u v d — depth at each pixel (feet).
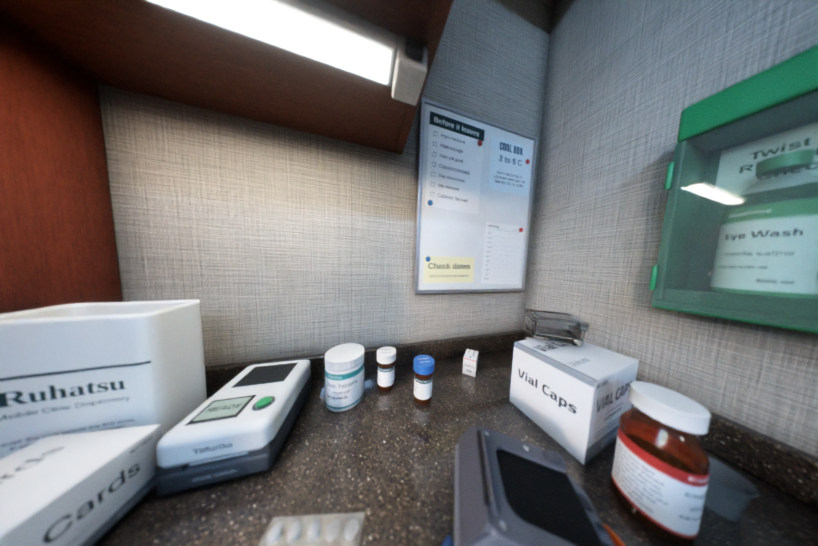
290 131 1.131
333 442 0.837
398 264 1.434
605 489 0.693
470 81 1.482
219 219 1.063
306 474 0.709
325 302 1.290
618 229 1.216
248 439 0.673
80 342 0.621
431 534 0.563
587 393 0.763
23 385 0.586
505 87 1.591
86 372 0.632
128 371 0.666
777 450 0.715
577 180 1.456
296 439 0.845
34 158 0.705
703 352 0.906
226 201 1.065
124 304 0.816
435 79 1.389
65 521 0.463
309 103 0.939
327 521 0.582
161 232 0.991
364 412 1.009
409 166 1.389
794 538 0.581
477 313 1.728
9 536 0.395
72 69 0.794
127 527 0.556
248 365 1.127
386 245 1.390
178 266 1.026
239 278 1.119
